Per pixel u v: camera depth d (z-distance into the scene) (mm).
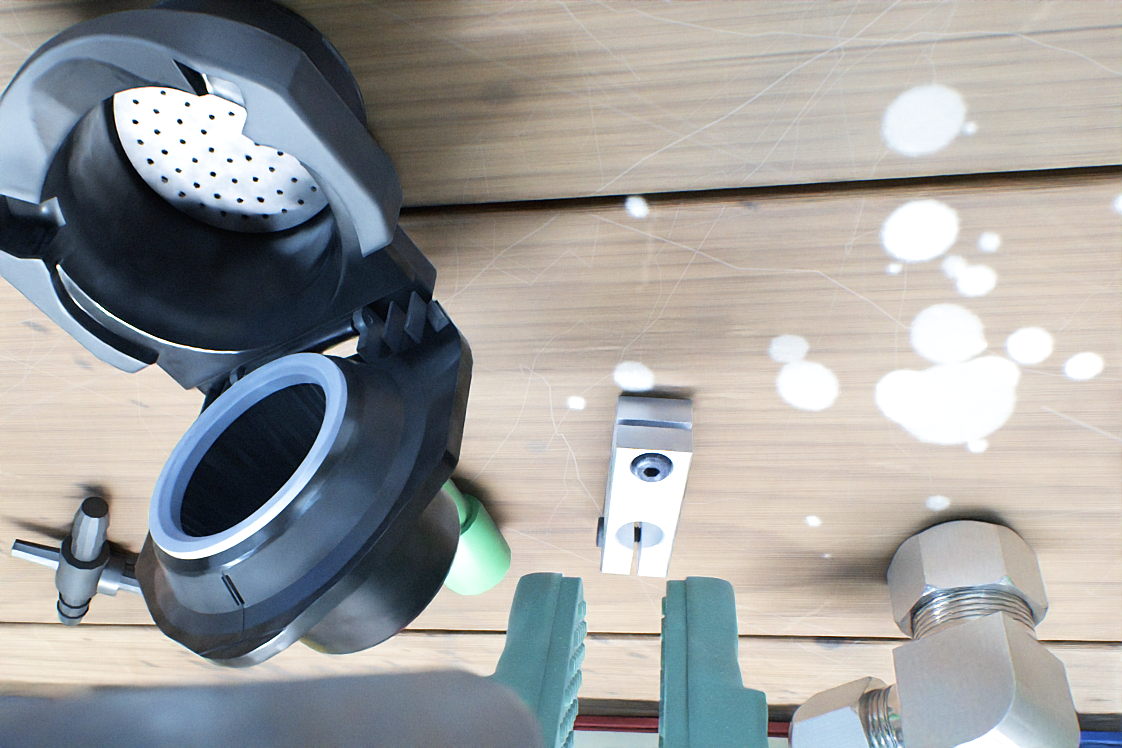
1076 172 185
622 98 181
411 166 196
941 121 177
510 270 211
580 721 337
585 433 243
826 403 228
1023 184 186
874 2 164
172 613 169
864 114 178
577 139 188
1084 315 203
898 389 222
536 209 202
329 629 170
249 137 152
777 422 234
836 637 295
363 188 157
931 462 237
